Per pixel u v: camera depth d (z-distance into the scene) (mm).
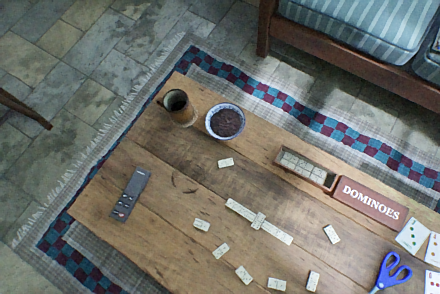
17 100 1337
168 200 743
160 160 779
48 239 1169
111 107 1355
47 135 1327
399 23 910
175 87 850
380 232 689
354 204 689
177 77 861
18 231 1189
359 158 1204
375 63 1012
